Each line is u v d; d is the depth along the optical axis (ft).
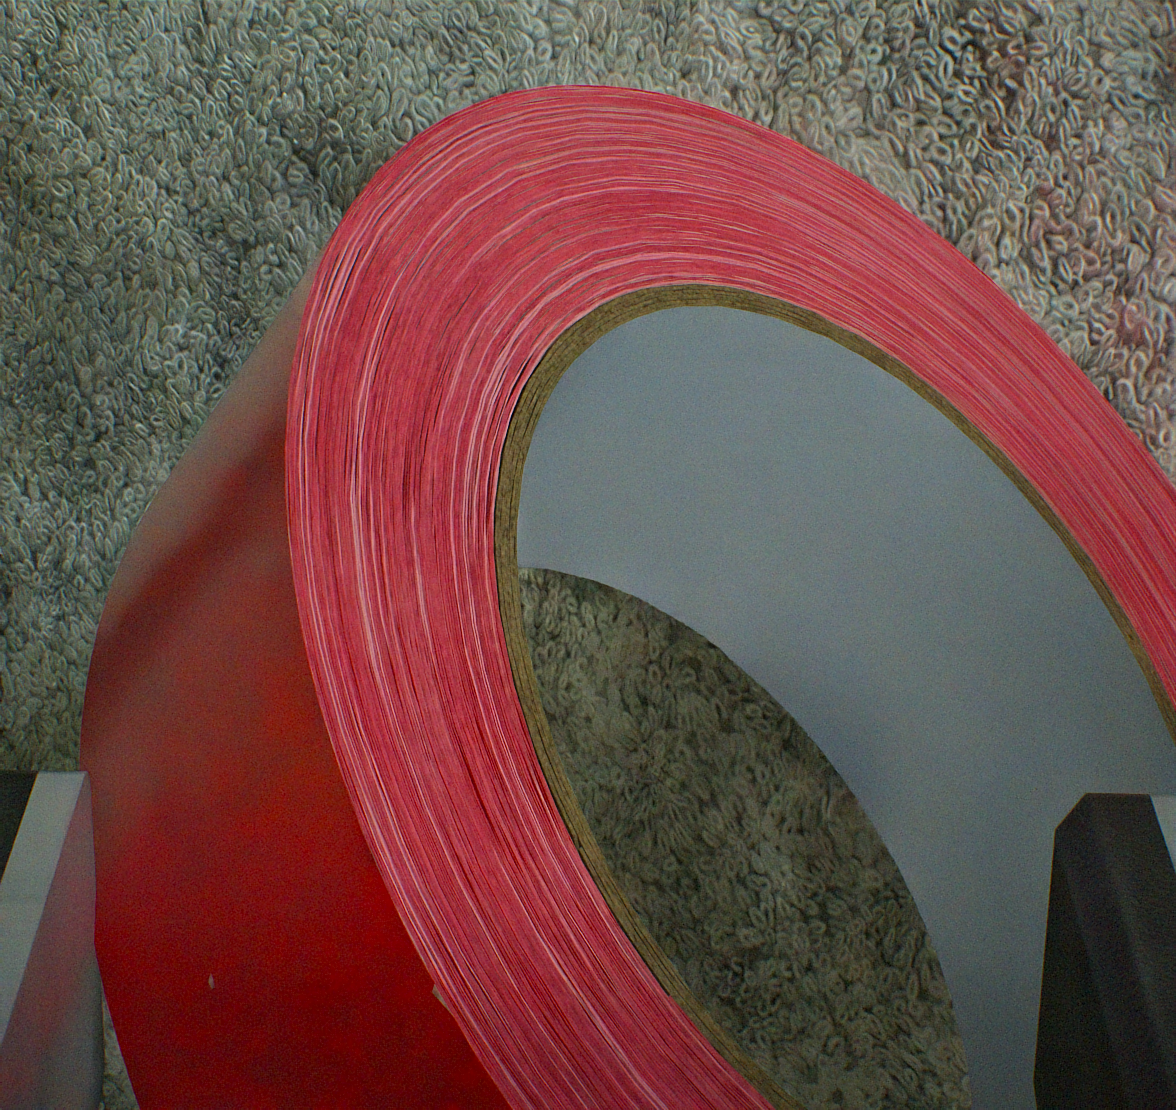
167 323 1.031
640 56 0.893
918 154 0.847
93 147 1.033
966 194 0.841
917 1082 0.922
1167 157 0.803
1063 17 0.811
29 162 1.053
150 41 1.007
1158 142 0.804
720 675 0.929
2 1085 0.562
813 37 0.858
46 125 1.044
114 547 1.072
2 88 1.053
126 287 1.039
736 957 0.952
